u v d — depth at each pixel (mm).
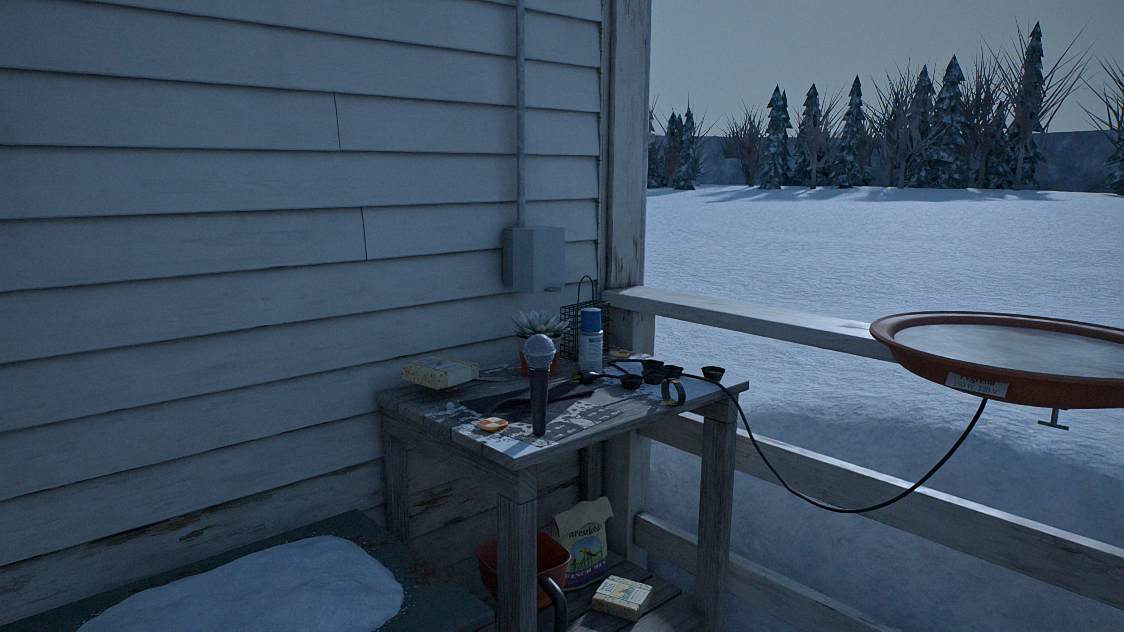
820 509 1819
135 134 1136
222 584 1092
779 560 1828
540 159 1705
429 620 1055
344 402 1451
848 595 1685
